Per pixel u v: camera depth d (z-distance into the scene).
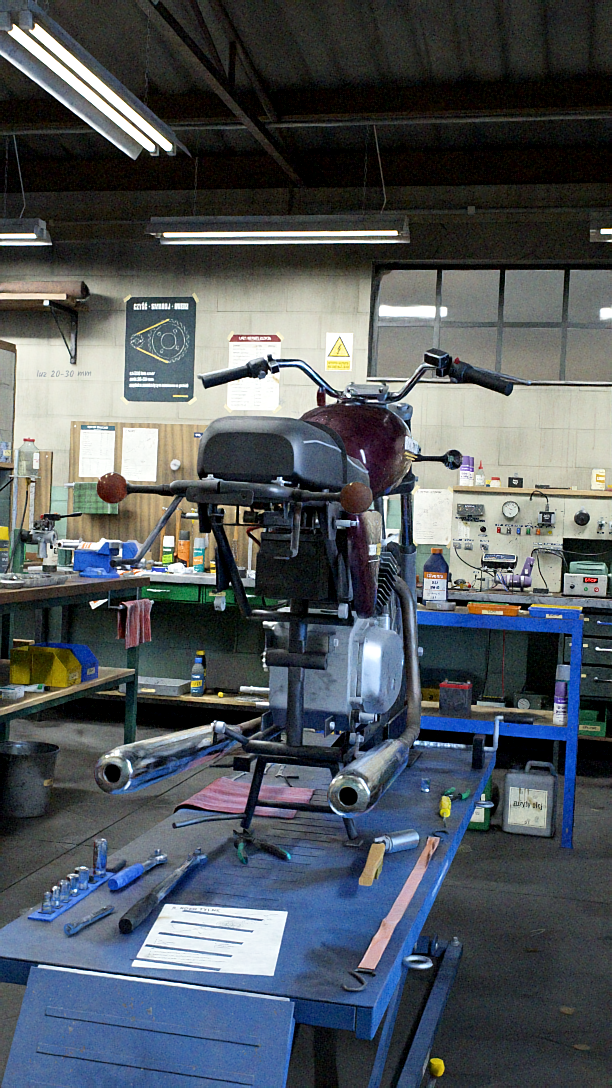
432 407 6.768
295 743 2.532
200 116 6.383
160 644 7.144
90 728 6.737
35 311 7.290
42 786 4.779
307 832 2.674
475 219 6.699
